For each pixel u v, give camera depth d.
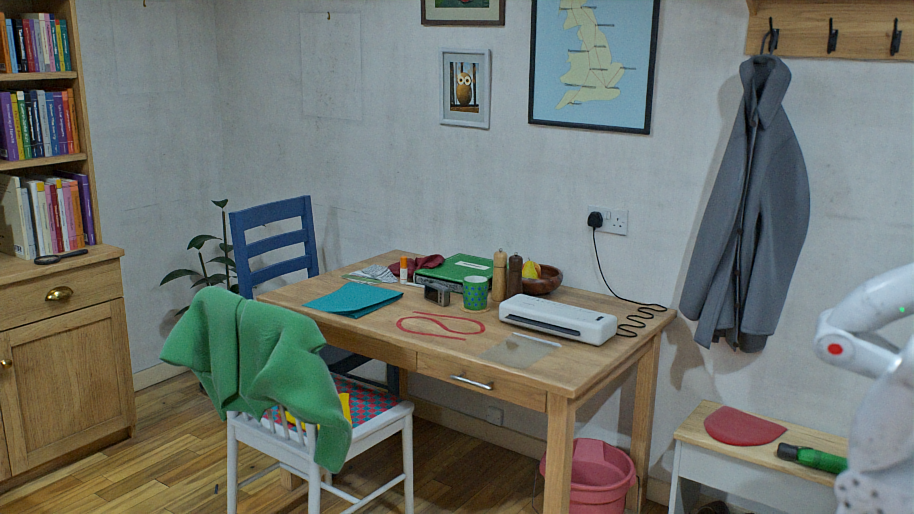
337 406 2.093
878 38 2.114
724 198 2.281
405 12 3.004
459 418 3.282
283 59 3.429
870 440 1.182
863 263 2.275
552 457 2.152
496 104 2.862
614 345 2.309
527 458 3.110
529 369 2.137
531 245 2.910
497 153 2.906
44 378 2.842
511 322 2.445
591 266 2.785
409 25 3.006
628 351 2.296
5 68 2.688
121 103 3.320
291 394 2.056
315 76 3.343
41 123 2.818
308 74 3.364
